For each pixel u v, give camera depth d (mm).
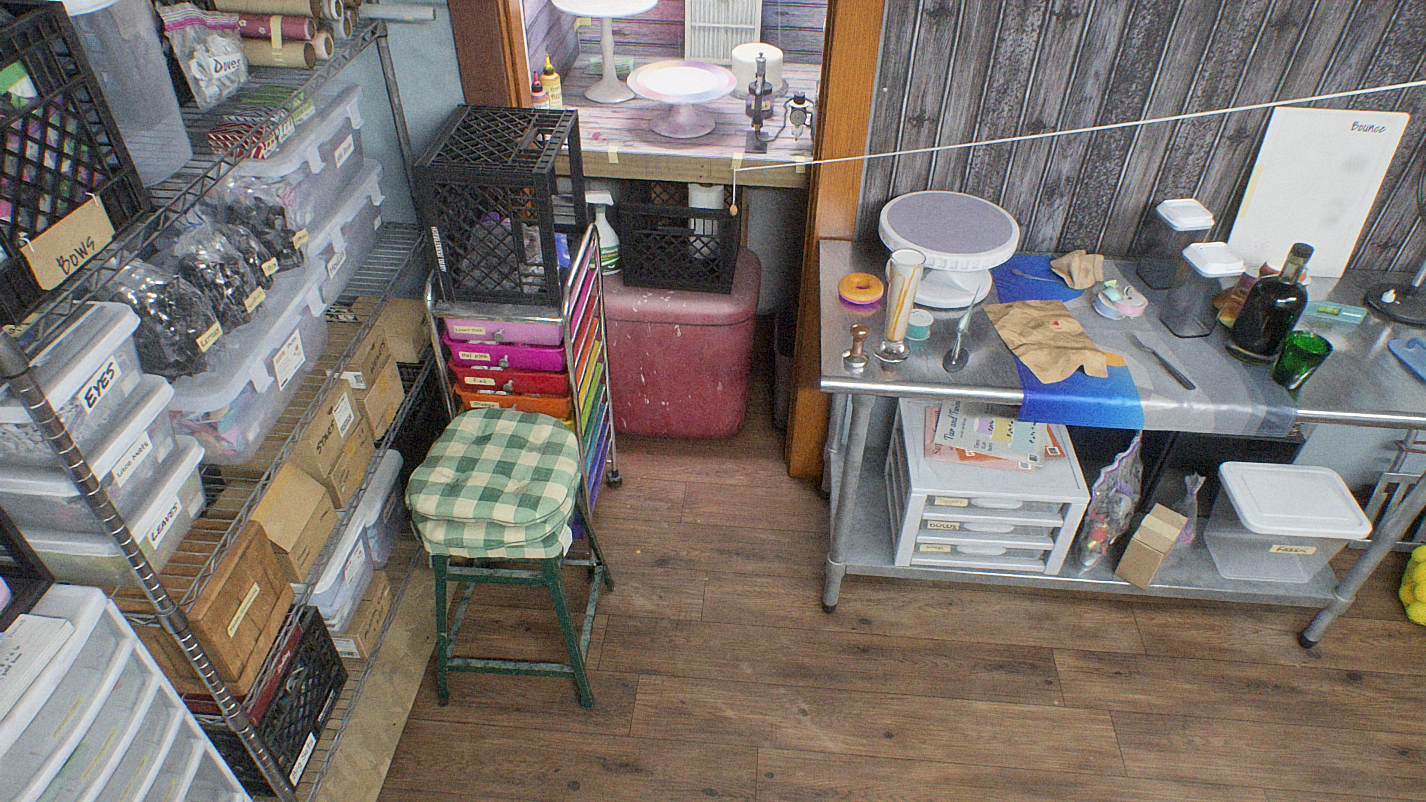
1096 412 1872
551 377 2116
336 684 1989
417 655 2371
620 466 2938
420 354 2315
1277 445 2409
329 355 1851
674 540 2701
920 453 2266
